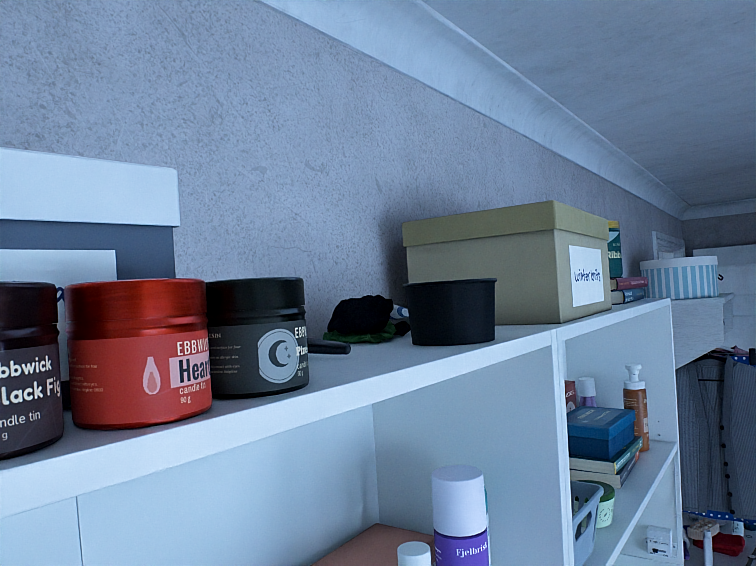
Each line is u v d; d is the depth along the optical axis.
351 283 0.757
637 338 1.264
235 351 0.278
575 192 1.633
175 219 0.318
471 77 1.049
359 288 0.771
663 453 1.144
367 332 0.562
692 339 1.915
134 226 0.302
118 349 0.220
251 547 0.550
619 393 1.290
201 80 0.577
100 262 0.286
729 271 3.240
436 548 0.497
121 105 0.502
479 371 0.630
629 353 1.276
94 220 0.282
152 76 0.530
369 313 0.574
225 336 0.278
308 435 0.627
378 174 0.825
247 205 0.618
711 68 1.130
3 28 0.421
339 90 0.763
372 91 0.827
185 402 0.233
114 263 0.292
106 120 0.489
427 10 0.826
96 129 0.481
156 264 0.311
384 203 0.833
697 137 1.709
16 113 0.427
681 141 1.751
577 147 1.616
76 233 0.278
